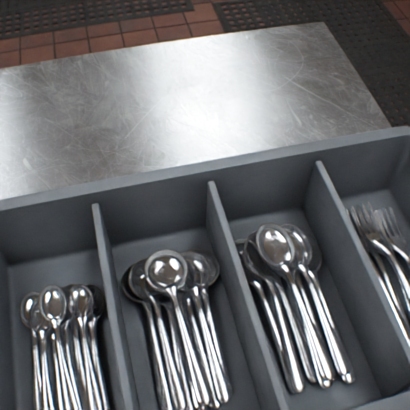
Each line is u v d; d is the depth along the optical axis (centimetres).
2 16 232.8
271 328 51.8
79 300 53.5
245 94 74.4
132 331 52.5
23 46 220.0
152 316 51.8
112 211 53.9
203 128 70.2
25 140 68.2
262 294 53.6
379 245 56.3
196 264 56.2
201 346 50.4
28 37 223.9
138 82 75.4
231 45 81.1
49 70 76.7
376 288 46.3
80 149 67.4
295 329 51.7
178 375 48.5
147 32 227.0
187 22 232.3
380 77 212.8
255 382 48.2
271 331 51.7
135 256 57.7
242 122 71.1
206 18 234.4
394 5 247.1
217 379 48.4
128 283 55.2
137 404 45.1
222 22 232.5
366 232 59.3
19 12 234.6
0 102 72.4
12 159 66.2
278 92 74.9
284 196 59.7
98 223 49.6
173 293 50.8
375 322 47.6
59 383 47.9
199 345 50.4
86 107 72.1
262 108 72.8
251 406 48.4
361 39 228.1
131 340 51.9
